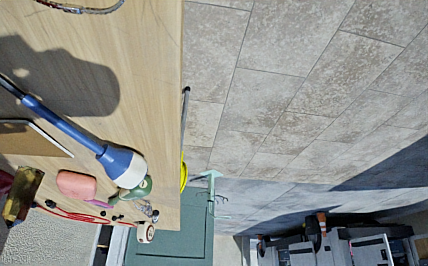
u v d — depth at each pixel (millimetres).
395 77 1081
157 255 2272
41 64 141
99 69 146
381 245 2909
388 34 871
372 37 893
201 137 1698
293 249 5165
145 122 202
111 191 415
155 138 227
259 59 1038
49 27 117
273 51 995
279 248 6041
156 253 2280
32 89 164
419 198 3280
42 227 818
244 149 1850
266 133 1619
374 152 1842
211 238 2507
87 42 127
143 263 2183
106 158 214
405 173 2280
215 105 1354
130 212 597
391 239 3850
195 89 1235
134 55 136
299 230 6314
